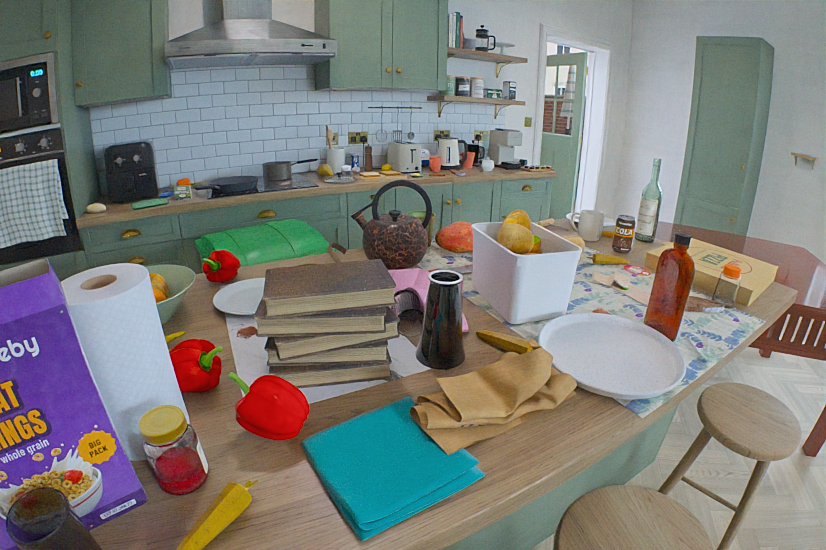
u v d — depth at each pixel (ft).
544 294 2.618
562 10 10.558
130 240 5.880
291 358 1.896
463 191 8.636
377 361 2.074
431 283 2.141
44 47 4.276
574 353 2.284
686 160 10.469
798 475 4.169
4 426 0.853
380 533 1.274
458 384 1.868
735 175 9.250
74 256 5.484
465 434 1.712
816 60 7.201
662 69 11.540
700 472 4.630
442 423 1.701
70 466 1.033
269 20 6.658
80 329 1.220
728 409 2.924
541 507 3.566
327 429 1.688
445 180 8.194
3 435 0.851
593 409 1.872
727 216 9.672
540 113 11.359
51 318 0.942
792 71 7.913
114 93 5.676
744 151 8.863
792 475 4.201
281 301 1.850
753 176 9.282
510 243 2.607
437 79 8.404
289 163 7.811
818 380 6.097
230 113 7.675
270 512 1.324
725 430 2.689
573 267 2.597
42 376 0.940
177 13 6.508
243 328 2.547
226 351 2.306
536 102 11.185
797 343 4.209
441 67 8.346
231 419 1.775
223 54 5.952
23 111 4.436
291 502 1.376
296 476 1.496
